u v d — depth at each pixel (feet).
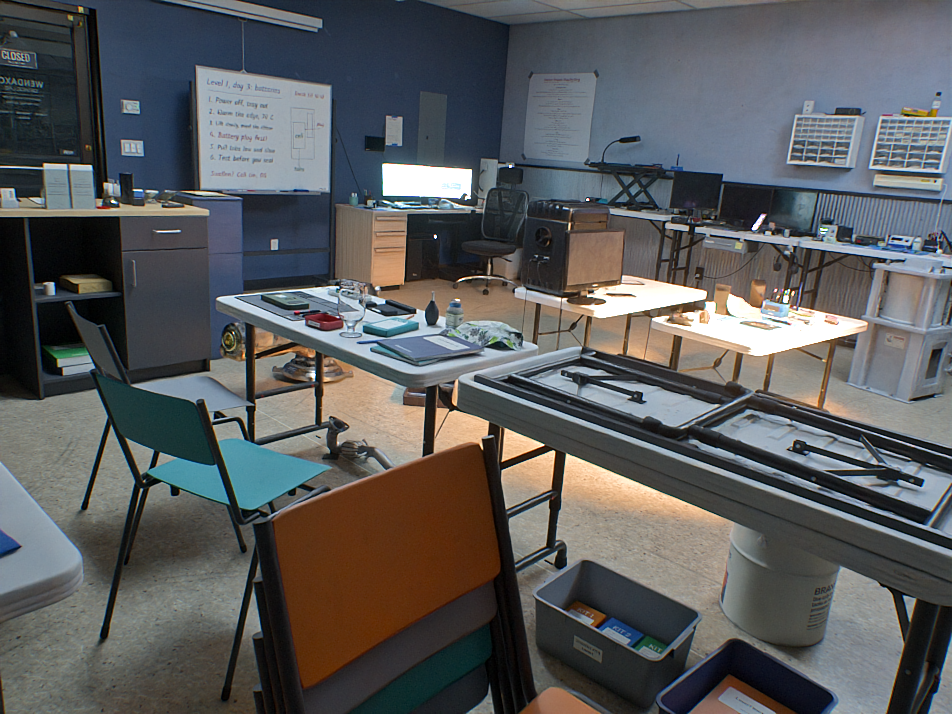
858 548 4.274
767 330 11.844
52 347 12.757
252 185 19.284
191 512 8.859
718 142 22.054
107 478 9.551
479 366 7.501
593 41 24.540
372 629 2.779
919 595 4.064
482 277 24.494
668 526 9.407
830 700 6.023
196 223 13.137
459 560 3.139
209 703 5.937
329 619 2.626
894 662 7.102
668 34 22.669
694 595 7.937
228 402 8.387
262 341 12.657
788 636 7.179
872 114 19.110
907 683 4.542
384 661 2.903
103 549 7.960
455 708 3.345
